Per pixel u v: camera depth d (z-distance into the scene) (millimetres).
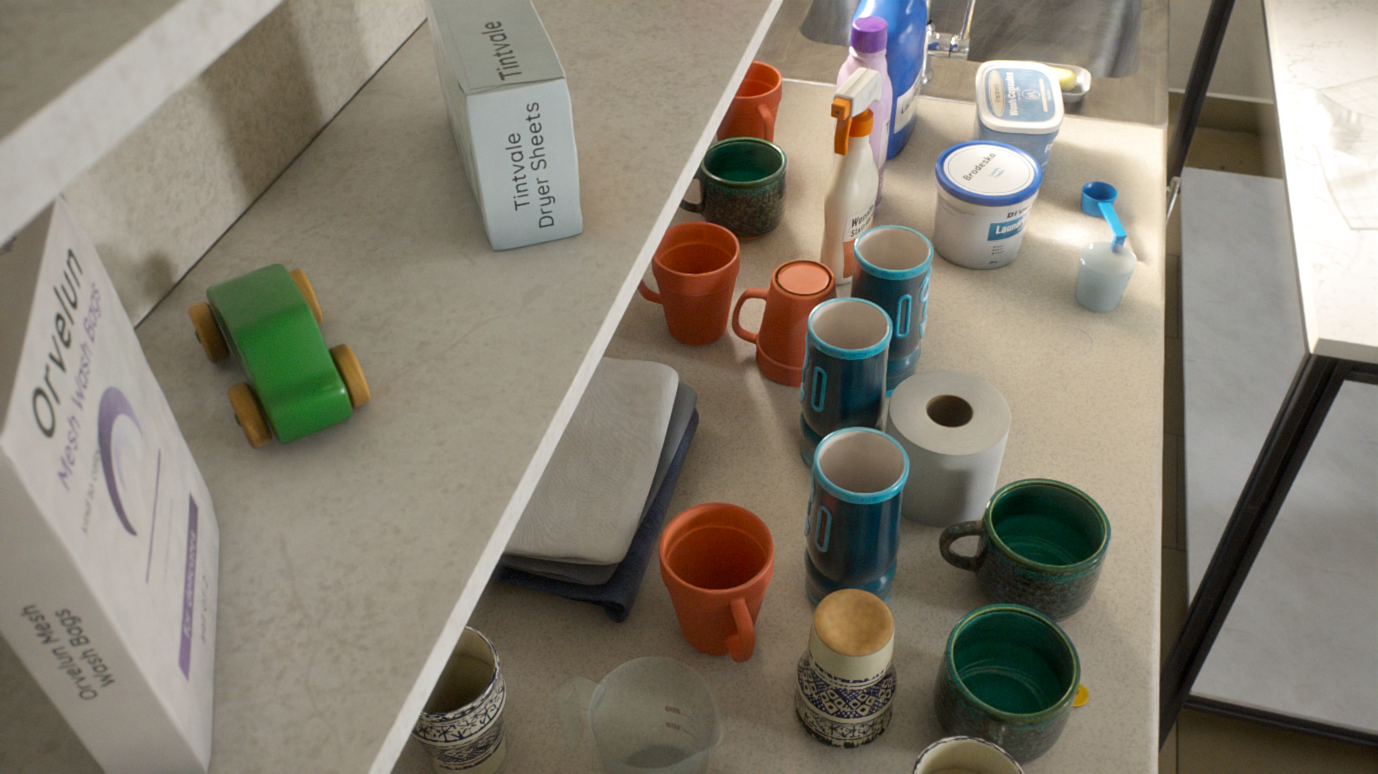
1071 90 1650
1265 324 2300
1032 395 1228
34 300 378
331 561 539
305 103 780
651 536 1055
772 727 962
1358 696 1719
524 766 941
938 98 1651
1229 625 1810
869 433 971
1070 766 932
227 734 477
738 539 1006
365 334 650
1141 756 937
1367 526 1941
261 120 737
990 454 1049
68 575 371
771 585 1062
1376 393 2160
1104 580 1059
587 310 661
